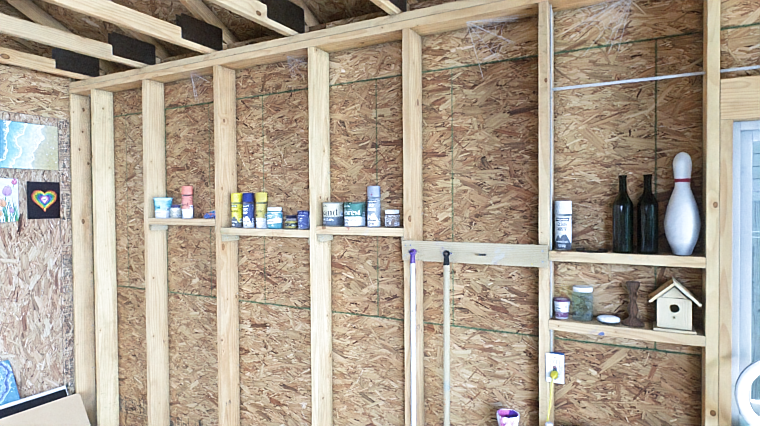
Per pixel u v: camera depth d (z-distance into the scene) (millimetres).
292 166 2776
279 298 2841
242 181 2958
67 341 3546
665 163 1908
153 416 3206
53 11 3201
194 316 3182
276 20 2462
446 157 2336
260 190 2892
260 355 2920
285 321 2824
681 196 1795
